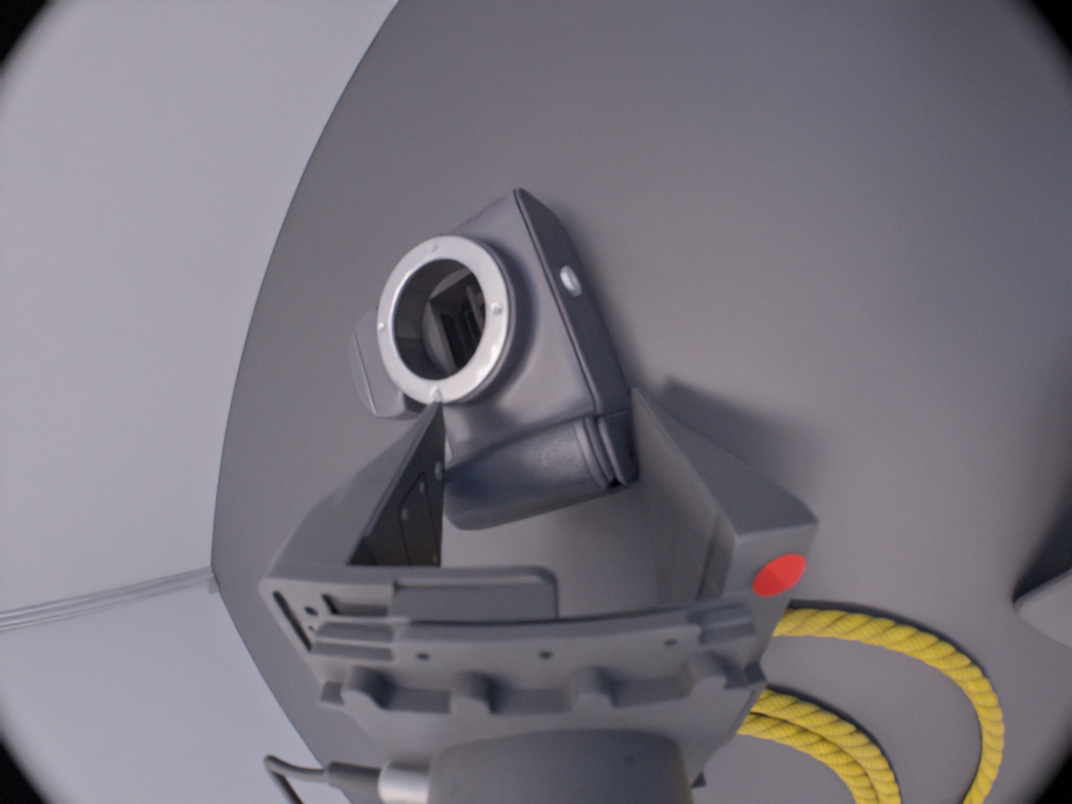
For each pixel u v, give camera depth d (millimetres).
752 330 151
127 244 232
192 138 224
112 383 281
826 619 129
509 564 215
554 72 187
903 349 121
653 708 61
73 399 251
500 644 60
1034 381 91
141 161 203
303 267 313
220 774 310
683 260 163
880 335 125
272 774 70
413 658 62
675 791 56
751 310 150
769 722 139
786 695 139
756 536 76
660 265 168
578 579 194
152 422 339
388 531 94
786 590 84
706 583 91
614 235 177
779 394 146
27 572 253
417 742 67
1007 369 97
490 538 220
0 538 211
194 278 300
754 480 92
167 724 315
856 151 121
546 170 193
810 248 136
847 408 133
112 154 181
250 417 380
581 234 185
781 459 147
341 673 65
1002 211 92
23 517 235
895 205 117
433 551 126
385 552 91
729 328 155
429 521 125
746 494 87
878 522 127
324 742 378
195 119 216
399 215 248
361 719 63
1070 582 64
